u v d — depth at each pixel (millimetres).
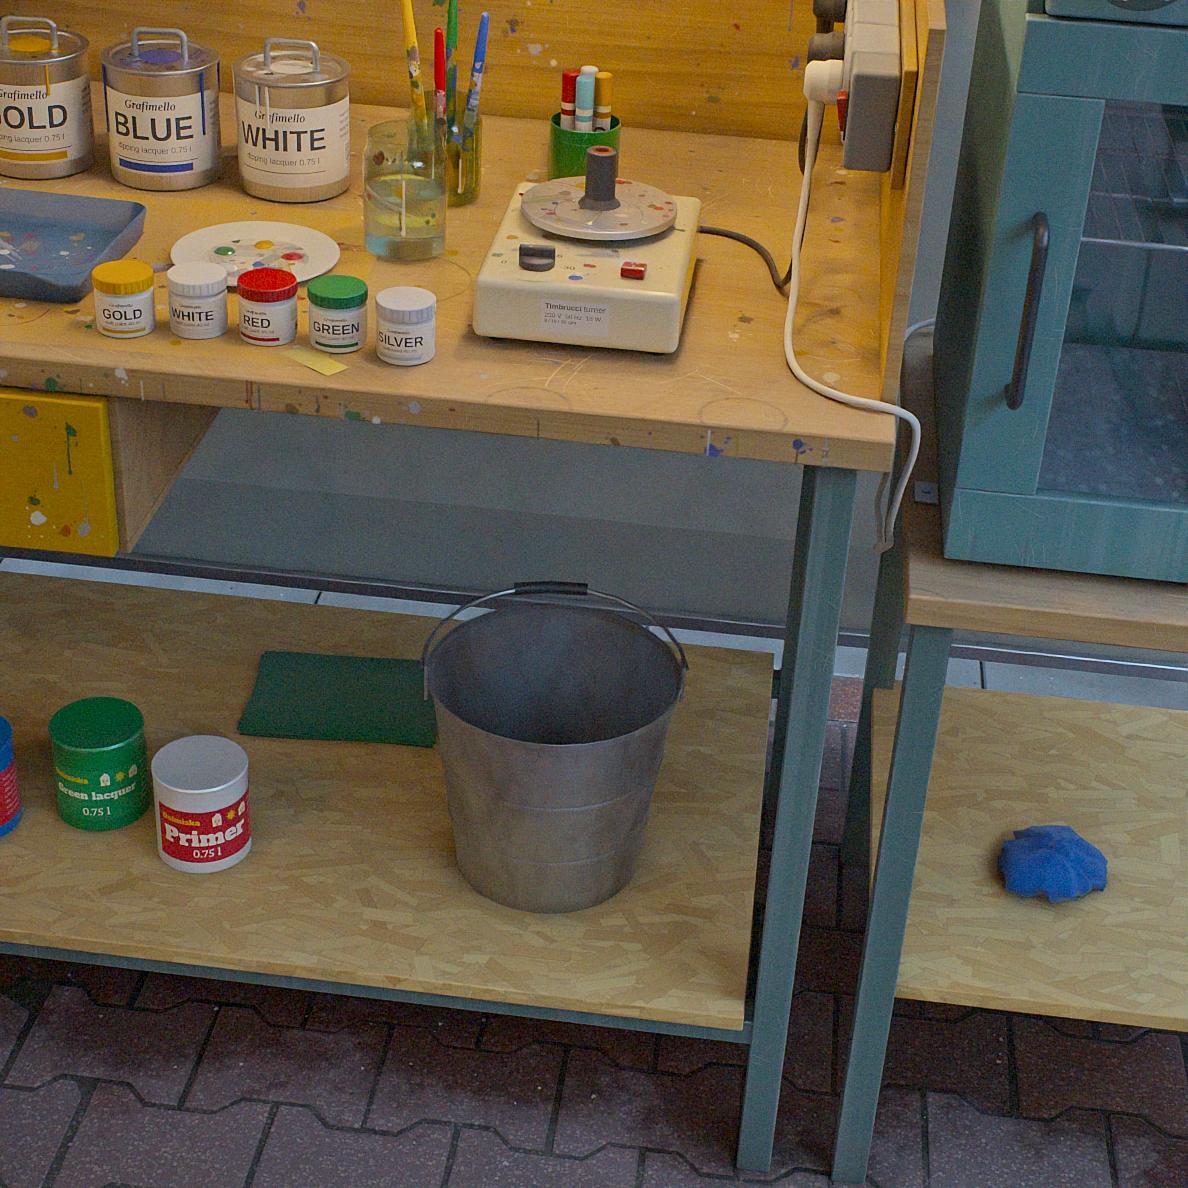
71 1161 2133
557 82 2309
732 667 2593
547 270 1781
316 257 1935
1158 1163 2201
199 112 2054
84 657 2542
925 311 2552
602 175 1855
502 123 2312
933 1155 2196
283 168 2046
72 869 2193
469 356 1777
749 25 2250
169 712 2450
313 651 2578
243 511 2827
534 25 2279
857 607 2787
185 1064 2259
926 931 2096
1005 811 2277
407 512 2796
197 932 2117
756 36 2255
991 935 2095
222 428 2764
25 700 2457
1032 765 2355
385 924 2141
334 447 2759
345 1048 2291
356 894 2180
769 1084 2100
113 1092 2218
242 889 2178
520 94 2321
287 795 2322
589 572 2812
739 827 2311
